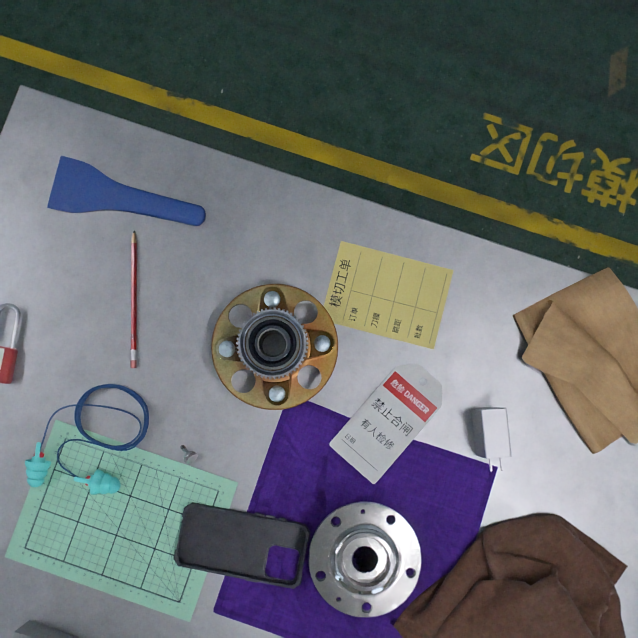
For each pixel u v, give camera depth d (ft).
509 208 6.215
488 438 2.979
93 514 3.126
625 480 3.154
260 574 3.093
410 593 2.914
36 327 3.212
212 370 3.196
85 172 3.257
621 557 3.123
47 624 3.091
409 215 3.264
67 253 3.244
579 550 3.040
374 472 3.143
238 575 3.064
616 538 3.130
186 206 3.223
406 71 6.333
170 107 6.294
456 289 3.233
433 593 3.089
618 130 6.286
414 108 6.301
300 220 3.261
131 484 3.139
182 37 6.358
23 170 3.280
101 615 3.095
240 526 3.113
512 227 6.202
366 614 2.905
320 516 3.133
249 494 3.145
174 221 3.259
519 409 3.182
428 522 3.131
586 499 3.146
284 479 3.148
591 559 3.059
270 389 3.033
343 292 3.228
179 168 3.283
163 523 3.123
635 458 3.163
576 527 3.127
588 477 3.155
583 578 3.055
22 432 3.168
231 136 6.273
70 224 3.257
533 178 6.244
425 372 3.192
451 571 3.073
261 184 3.276
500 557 3.031
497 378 3.195
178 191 3.273
